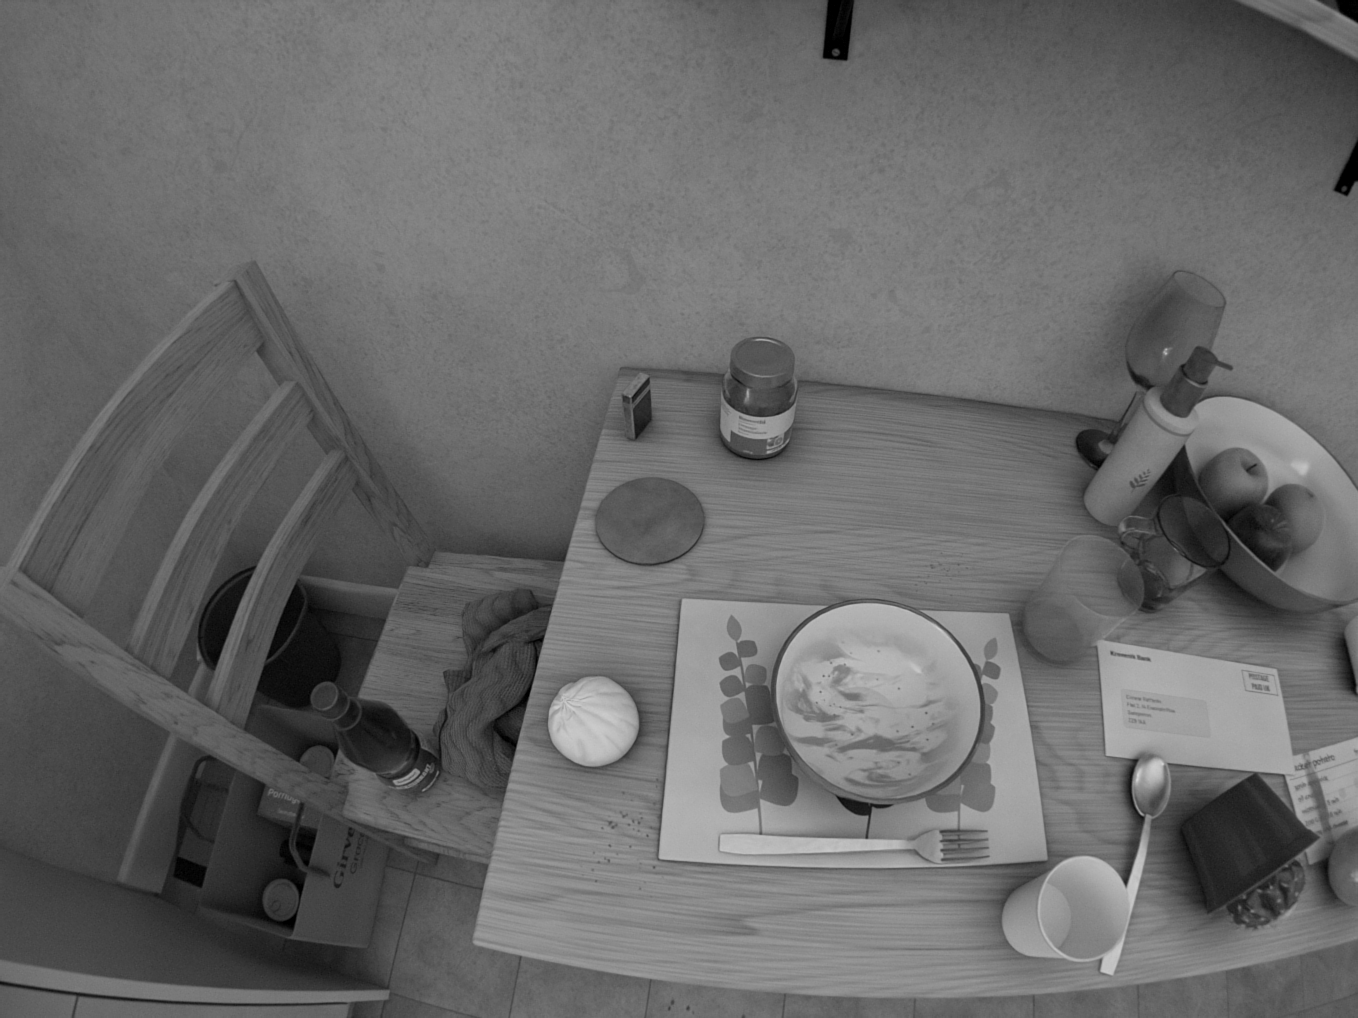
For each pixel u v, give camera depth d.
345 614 1.395
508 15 0.436
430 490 0.994
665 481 0.627
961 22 0.395
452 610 0.879
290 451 0.957
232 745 0.543
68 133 0.500
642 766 0.472
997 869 0.413
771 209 0.563
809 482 0.630
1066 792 0.442
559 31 0.447
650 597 0.558
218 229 0.623
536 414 0.828
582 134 0.523
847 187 0.533
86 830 0.846
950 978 0.371
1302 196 0.412
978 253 0.560
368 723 0.596
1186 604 0.534
